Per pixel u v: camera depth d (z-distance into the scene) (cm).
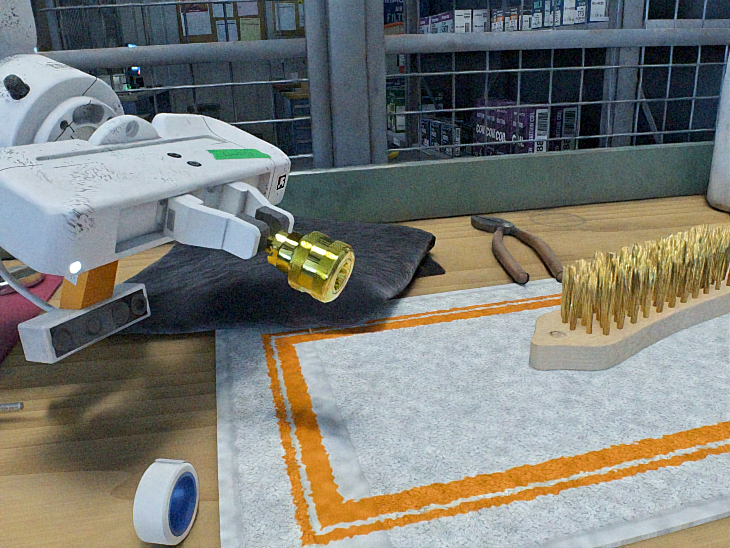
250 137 40.9
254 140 40.8
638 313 44.6
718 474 30.2
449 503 29.3
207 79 645.4
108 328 39.5
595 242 69.1
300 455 33.5
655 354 42.5
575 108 129.3
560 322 43.8
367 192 78.7
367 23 77.3
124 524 29.2
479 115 155.8
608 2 101.3
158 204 30.2
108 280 38.8
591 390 38.5
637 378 39.6
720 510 27.8
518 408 36.9
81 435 36.7
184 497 29.2
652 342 43.7
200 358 45.9
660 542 26.6
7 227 25.4
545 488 30.0
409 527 27.9
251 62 648.6
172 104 646.8
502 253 62.3
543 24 116.7
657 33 86.1
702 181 88.5
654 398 37.2
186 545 27.8
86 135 36.1
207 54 75.2
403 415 36.8
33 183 25.0
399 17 266.0
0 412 37.9
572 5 111.2
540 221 78.6
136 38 618.4
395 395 39.0
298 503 29.8
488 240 71.6
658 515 27.7
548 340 41.1
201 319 47.8
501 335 46.6
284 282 47.5
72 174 27.2
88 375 44.0
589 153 83.2
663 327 44.1
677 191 88.2
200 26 625.0
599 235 71.6
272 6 632.5
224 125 40.9
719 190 78.8
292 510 29.3
